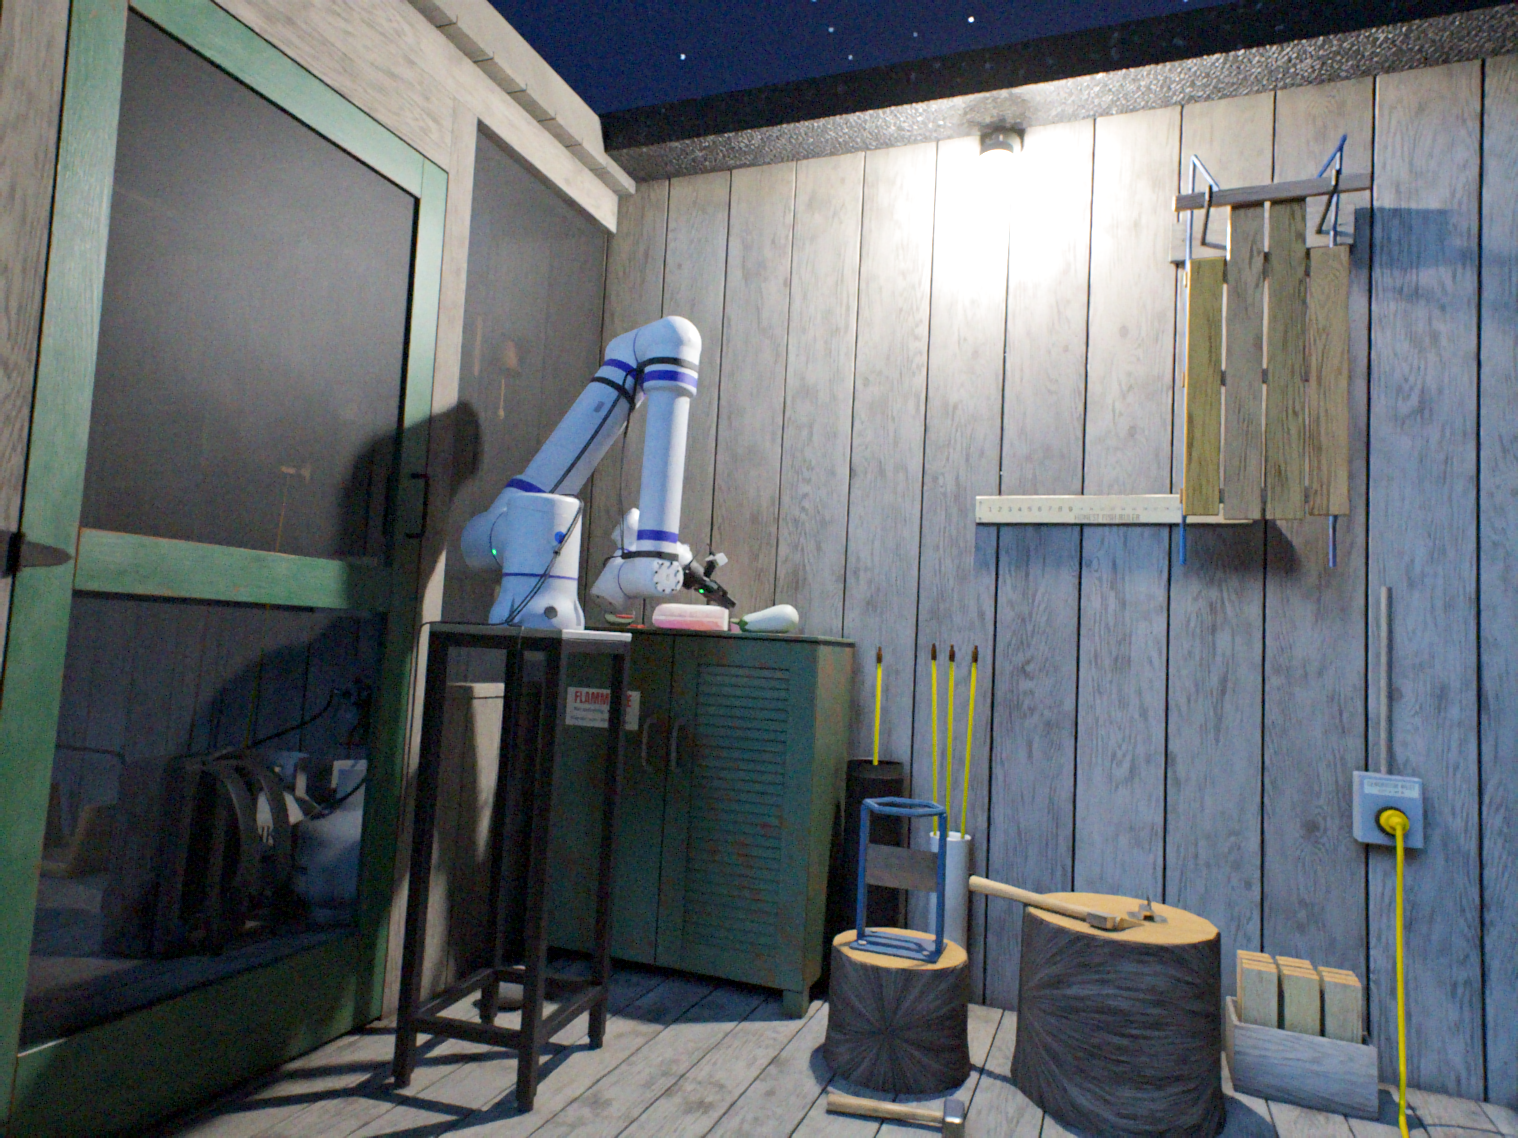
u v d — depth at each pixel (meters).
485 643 1.946
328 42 2.027
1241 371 2.256
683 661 2.549
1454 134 2.328
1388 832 2.179
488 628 1.946
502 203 3.242
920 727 2.648
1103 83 2.472
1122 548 2.505
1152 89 2.488
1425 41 2.268
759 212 2.960
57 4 1.533
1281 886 2.315
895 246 2.796
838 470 2.797
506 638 1.934
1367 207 2.378
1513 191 2.277
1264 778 2.348
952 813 2.598
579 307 3.162
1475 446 2.256
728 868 2.458
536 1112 1.842
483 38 2.400
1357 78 2.412
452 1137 1.739
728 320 2.965
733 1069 2.068
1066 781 2.503
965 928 2.491
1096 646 2.506
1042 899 2.094
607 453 3.077
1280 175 2.453
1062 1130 1.886
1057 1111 1.936
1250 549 2.400
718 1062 2.098
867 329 2.804
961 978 2.084
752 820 2.445
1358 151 2.397
